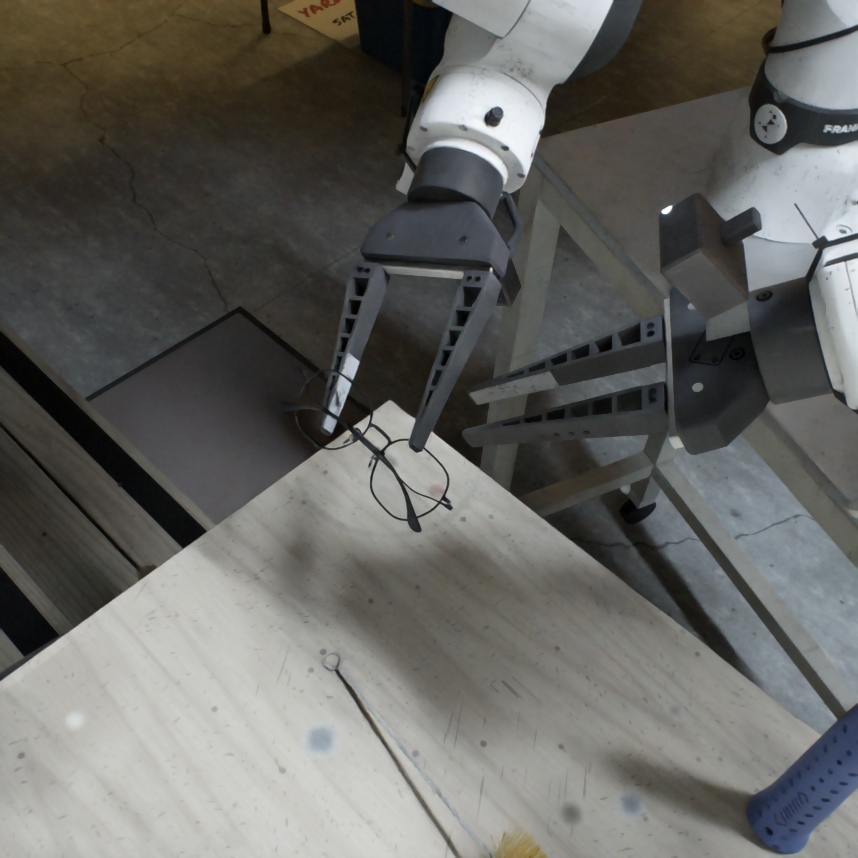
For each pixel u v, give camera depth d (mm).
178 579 737
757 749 670
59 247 2344
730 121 1109
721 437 485
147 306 2225
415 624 720
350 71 2909
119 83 2814
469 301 629
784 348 470
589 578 752
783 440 820
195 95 2791
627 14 590
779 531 1892
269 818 627
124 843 614
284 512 780
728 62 3027
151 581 735
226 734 661
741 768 661
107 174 2536
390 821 628
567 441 2017
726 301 453
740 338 497
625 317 2266
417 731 668
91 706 670
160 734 659
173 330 2179
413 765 652
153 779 640
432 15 2679
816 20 830
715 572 1826
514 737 668
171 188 2510
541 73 646
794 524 1904
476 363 2151
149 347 2142
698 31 3144
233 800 633
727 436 487
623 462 1720
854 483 779
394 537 769
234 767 647
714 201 1001
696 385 491
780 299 477
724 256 447
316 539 765
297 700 678
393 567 751
